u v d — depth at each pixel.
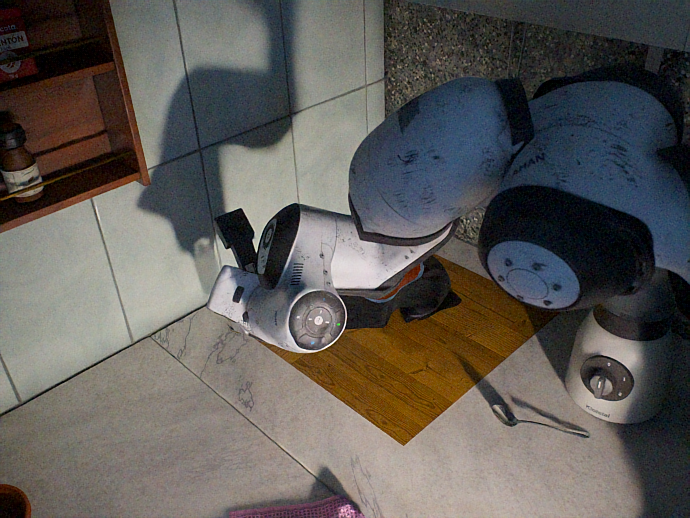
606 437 0.965
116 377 1.114
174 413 1.041
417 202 0.564
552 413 1.007
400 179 0.558
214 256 1.242
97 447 0.991
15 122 0.898
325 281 0.770
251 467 0.948
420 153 0.532
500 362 1.103
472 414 1.013
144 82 1.014
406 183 0.556
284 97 1.216
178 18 1.014
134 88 1.006
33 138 0.923
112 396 1.078
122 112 0.927
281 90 1.205
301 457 0.959
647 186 0.457
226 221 0.910
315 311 0.757
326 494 0.905
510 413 1.000
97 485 0.934
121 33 0.961
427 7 1.233
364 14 1.280
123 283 1.123
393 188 0.569
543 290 0.463
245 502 0.901
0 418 1.048
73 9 0.896
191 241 1.191
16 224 0.871
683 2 0.612
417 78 1.322
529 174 0.474
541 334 1.157
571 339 1.143
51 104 0.923
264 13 1.118
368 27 1.298
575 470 0.920
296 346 0.766
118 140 0.977
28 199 0.895
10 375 1.041
